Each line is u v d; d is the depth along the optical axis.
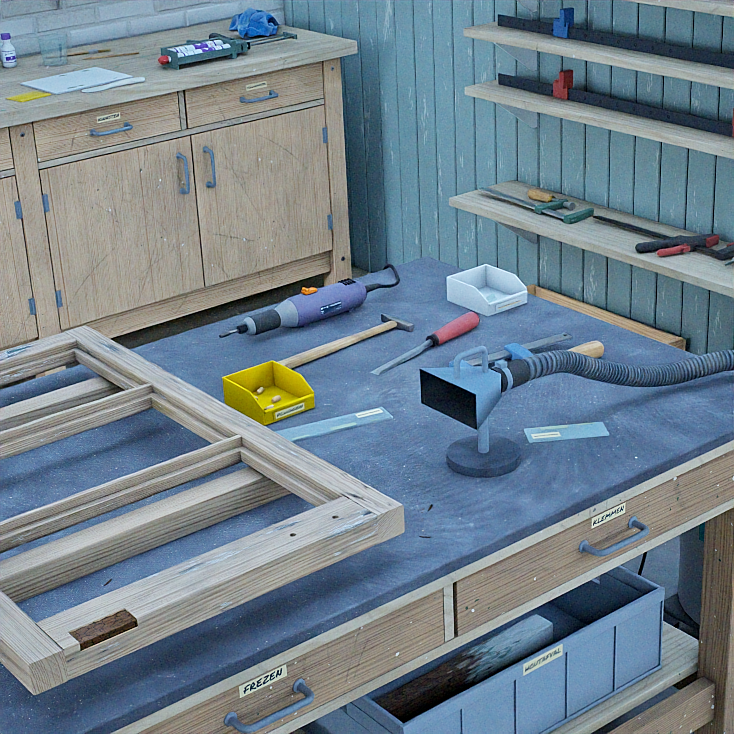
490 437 2.383
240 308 5.089
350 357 2.742
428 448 2.393
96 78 4.392
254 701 1.983
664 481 2.335
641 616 2.654
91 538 2.088
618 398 2.531
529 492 2.245
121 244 4.478
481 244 4.814
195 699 1.861
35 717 1.792
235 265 4.760
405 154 4.996
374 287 2.978
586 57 3.953
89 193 4.361
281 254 4.860
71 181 4.314
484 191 4.439
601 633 2.595
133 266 4.526
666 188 4.118
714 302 4.096
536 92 4.266
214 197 4.635
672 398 2.521
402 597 2.041
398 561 2.081
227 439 2.254
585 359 2.404
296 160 4.788
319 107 4.783
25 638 1.788
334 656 2.053
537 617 2.812
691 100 3.960
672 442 2.374
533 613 2.904
